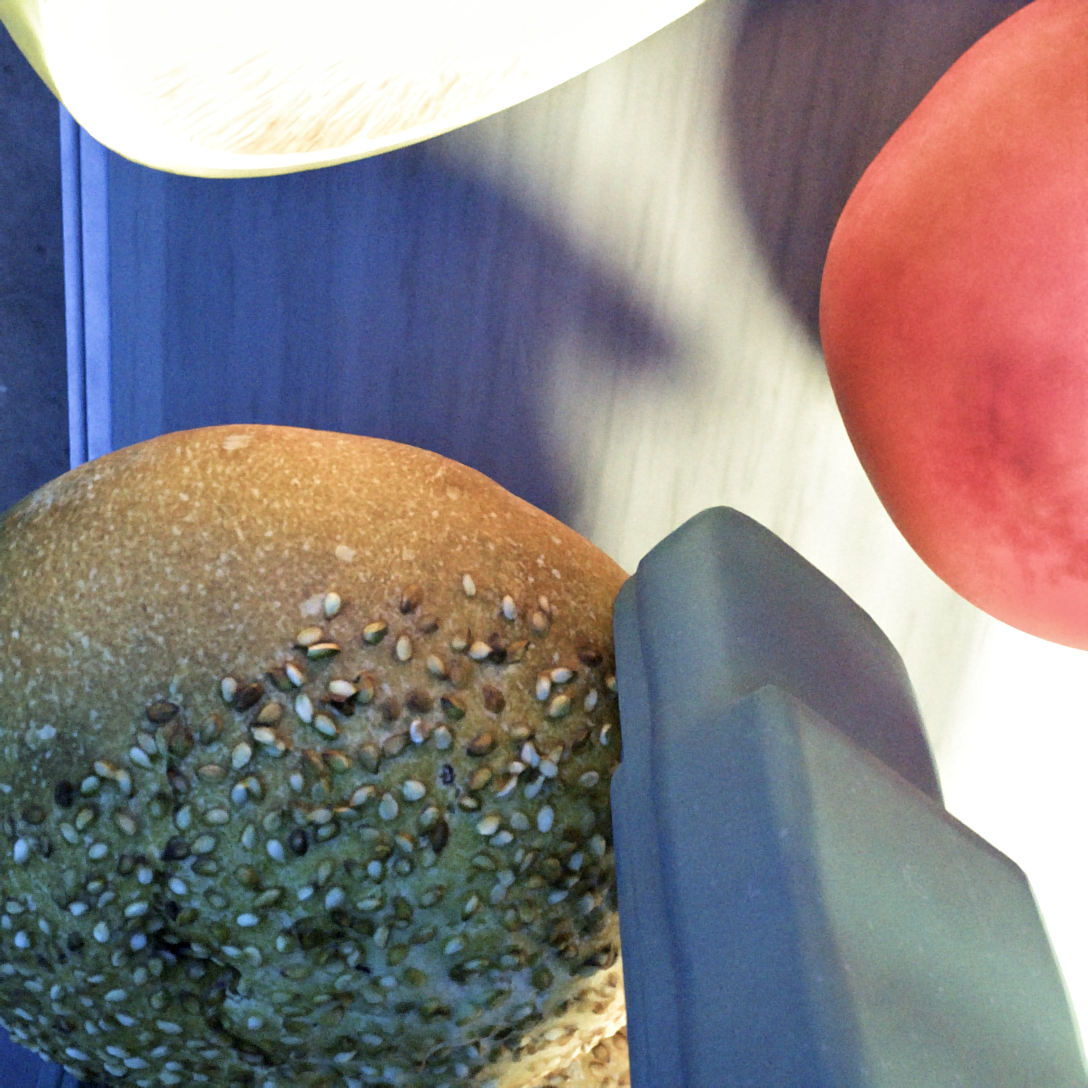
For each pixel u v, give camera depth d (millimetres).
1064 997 98
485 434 171
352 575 108
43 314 1247
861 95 145
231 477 111
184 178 169
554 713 112
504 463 172
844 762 95
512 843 111
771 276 154
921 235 110
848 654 117
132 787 107
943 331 107
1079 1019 179
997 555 112
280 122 118
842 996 77
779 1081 76
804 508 163
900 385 112
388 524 111
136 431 185
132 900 109
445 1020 117
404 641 107
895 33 142
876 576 164
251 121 115
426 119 134
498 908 113
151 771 107
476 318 166
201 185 169
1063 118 103
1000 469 107
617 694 117
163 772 106
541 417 168
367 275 167
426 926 111
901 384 112
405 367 171
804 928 81
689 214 154
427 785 108
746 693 100
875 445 119
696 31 147
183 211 171
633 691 108
